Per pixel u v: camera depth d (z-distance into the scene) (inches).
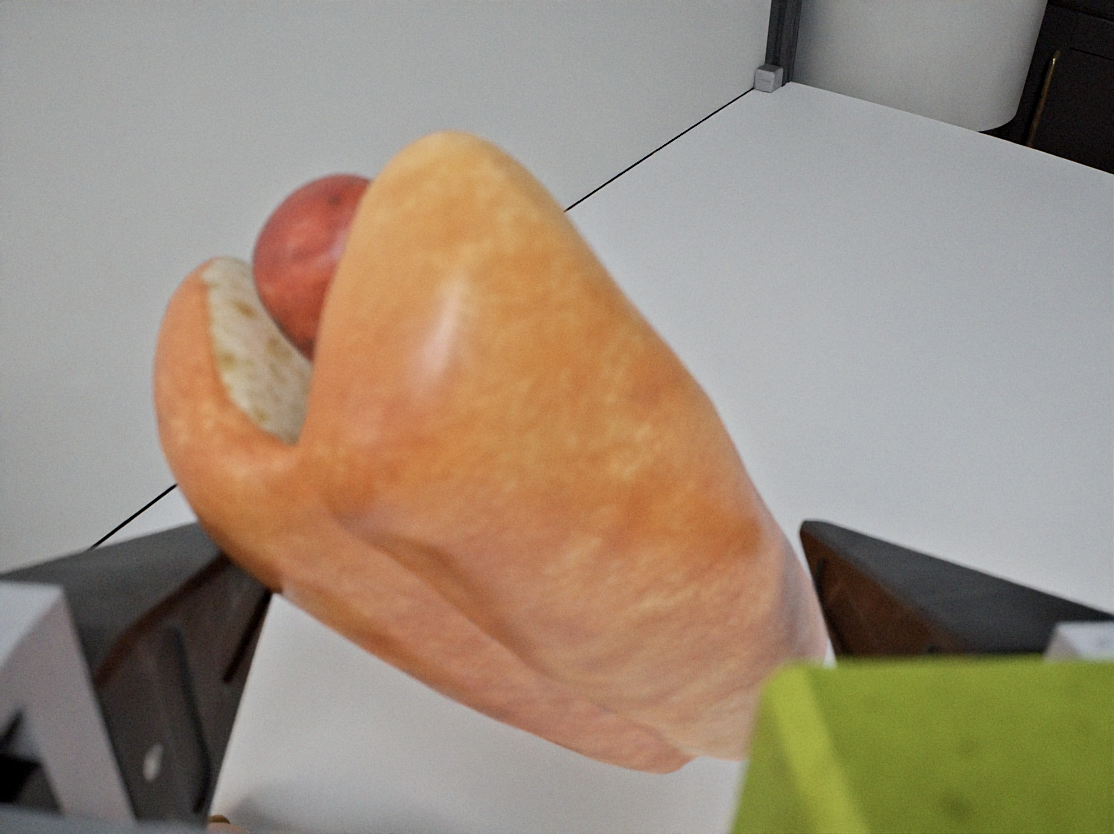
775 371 15.71
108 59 9.94
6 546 11.57
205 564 3.48
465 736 10.56
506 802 9.91
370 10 13.06
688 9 21.06
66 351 11.23
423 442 2.90
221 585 3.54
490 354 2.94
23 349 10.66
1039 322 16.77
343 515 3.19
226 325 3.39
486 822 9.73
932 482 13.55
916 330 16.59
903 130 23.89
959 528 12.81
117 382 12.16
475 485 3.04
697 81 23.10
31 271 10.31
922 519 12.98
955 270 18.23
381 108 14.21
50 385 11.22
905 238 19.25
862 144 23.11
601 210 20.36
